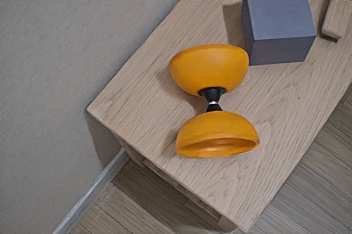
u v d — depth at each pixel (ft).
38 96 2.073
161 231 3.751
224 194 2.317
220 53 2.112
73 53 2.110
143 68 2.547
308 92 2.449
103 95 2.514
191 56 2.131
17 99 1.929
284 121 2.410
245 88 2.477
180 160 2.382
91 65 2.347
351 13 2.579
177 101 2.478
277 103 2.442
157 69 2.540
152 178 3.887
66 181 3.080
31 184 2.602
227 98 2.466
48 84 2.086
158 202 3.824
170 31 2.605
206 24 2.605
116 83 2.530
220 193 2.320
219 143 2.371
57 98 2.249
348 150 3.851
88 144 3.013
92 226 3.794
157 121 2.452
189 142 2.036
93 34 2.159
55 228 3.500
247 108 2.443
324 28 2.424
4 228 2.629
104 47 2.345
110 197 3.859
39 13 1.685
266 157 2.359
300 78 2.476
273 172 2.334
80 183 3.360
